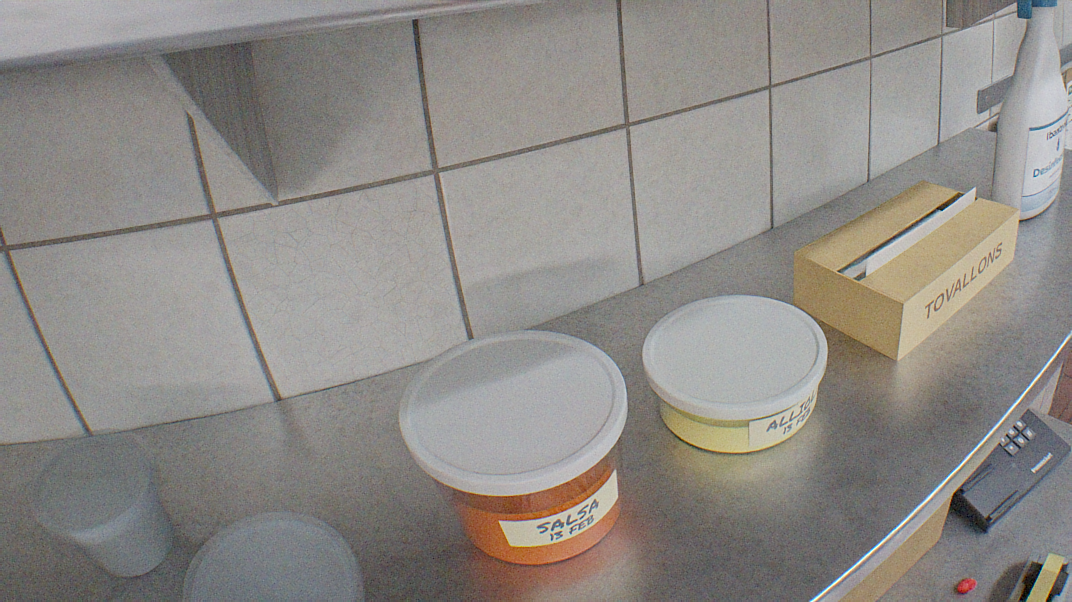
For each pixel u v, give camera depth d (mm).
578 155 449
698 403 291
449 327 392
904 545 470
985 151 715
